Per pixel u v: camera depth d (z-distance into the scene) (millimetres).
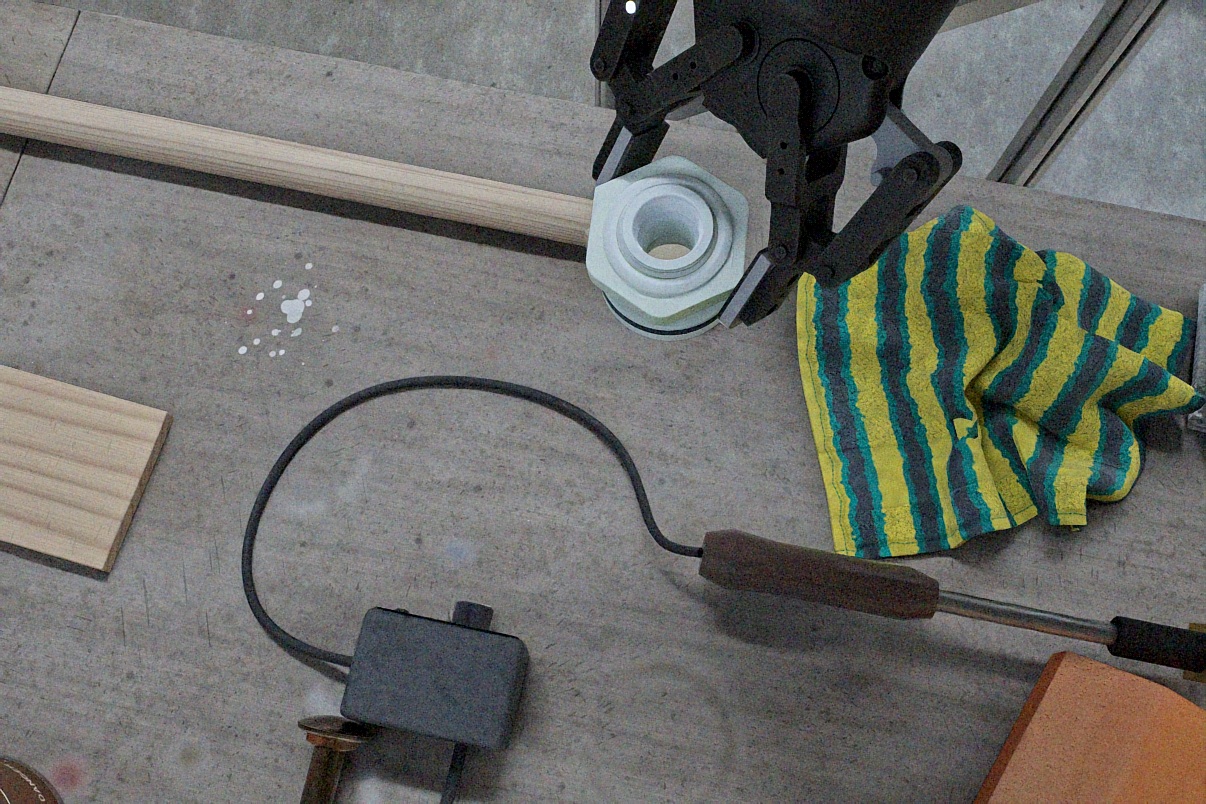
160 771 640
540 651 661
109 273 731
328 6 1849
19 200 746
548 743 646
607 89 1519
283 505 686
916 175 358
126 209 745
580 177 754
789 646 663
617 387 710
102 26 787
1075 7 1859
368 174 721
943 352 697
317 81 775
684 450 698
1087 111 1205
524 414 704
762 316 427
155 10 1845
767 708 652
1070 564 679
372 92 773
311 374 711
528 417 704
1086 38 1118
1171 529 685
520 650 614
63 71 776
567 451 697
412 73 777
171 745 644
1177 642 613
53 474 679
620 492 690
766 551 623
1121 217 748
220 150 726
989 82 1815
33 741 644
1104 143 1783
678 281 427
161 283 729
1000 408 699
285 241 739
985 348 681
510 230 728
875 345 698
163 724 647
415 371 712
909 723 650
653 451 698
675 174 439
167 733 646
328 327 721
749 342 720
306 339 718
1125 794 578
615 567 676
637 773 641
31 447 683
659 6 416
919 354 697
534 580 674
